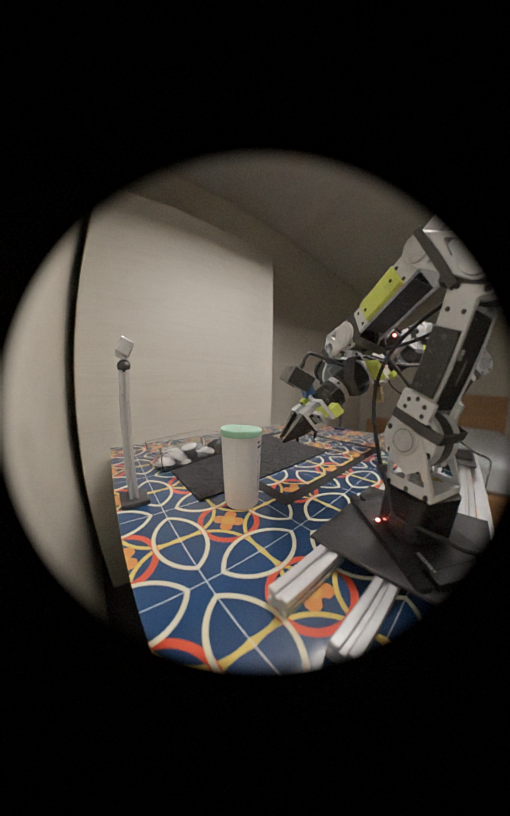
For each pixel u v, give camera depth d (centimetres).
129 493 37.6
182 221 84.8
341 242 212.8
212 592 20.6
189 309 95.1
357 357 40.0
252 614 18.0
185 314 94.1
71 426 79.7
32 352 35.5
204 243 94.5
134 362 81.8
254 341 123.9
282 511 38.6
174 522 33.7
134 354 81.4
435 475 25.4
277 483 51.1
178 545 28.1
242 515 37.2
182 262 89.0
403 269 22.8
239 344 117.0
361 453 74.6
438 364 19.6
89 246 61.9
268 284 126.6
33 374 36.6
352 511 32.1
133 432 84.3
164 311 87.4
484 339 18.0
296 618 17.4
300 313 239.0
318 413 32.1
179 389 96.7
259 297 122.9
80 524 67.3
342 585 21.3
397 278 23.6
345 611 17.7
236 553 27.4
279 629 16.2
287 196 151.3
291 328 230.6
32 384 36.1
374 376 37.4
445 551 19.3
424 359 21.3
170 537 29.7
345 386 39.0
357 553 22.6
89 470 72.9
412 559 19.2
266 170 123.7
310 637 15.2
